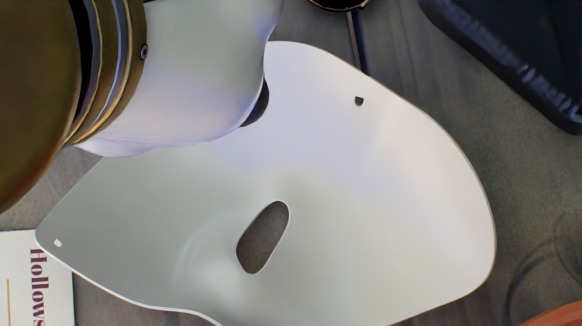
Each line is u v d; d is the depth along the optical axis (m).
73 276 0.454
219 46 0.268
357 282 0.454
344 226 0.461
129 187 0.450
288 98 0.450
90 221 0.433
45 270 0.452
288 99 0.451
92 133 0.244
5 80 0.196
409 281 0.447
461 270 0.438
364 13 0.486
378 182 0.456
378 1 0.488
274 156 0.460
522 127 0.477
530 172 0.472
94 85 0.223
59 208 0.424
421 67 0.481
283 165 0.460
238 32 0.272
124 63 0.234
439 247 0.444
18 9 0.199
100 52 0.222
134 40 0.235
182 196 0.458
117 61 0.229
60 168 0.465
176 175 0.459
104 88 0.227
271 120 0.454
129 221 0.444
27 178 0.201
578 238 0.466
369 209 0.458
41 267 0.452
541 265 0.463
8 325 0.446
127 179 0.450
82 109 0.223
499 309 0.458
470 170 0.427
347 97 0.445
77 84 0.211
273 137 0.457
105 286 0.418
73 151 0.467
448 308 0.457
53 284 0.451
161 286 0.434
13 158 0.197
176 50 0.257
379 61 0.481
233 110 0.283
